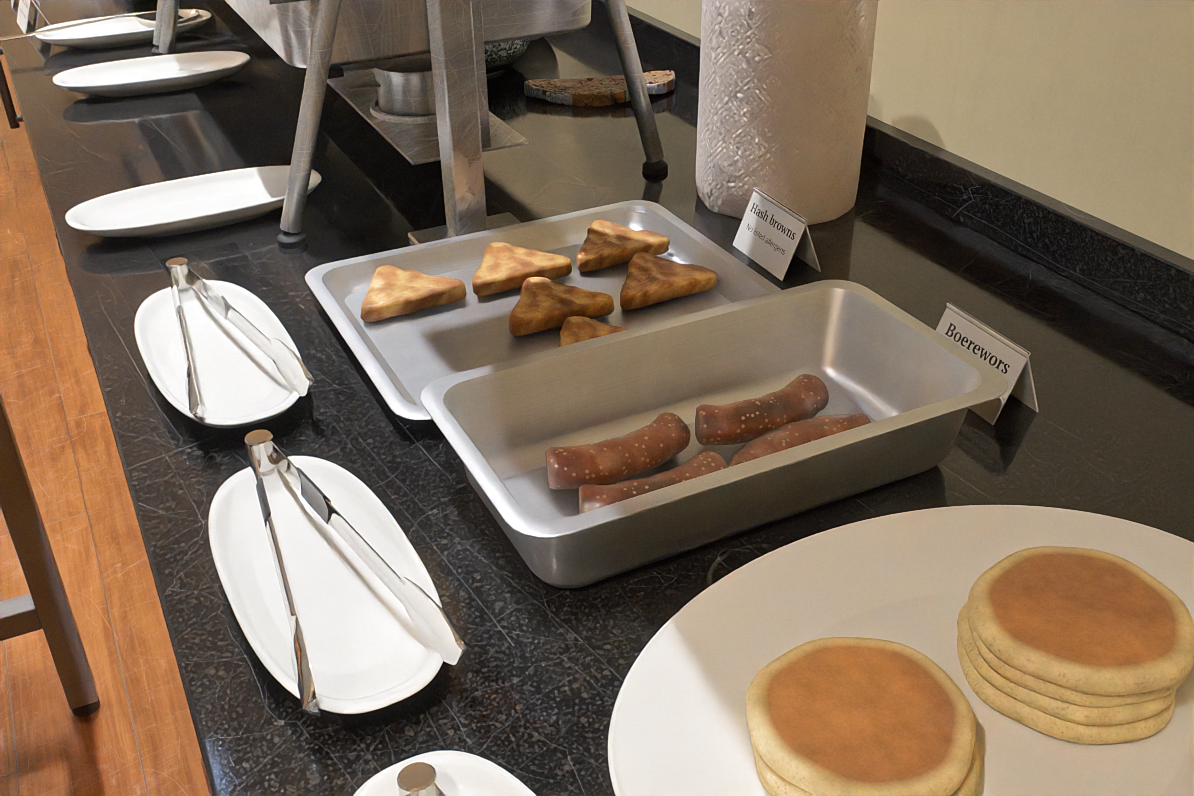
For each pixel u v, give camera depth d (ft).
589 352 2.488
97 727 5.832
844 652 1.837
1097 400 2.677
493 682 1.969
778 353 2.710
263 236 3.534
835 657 1.829
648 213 3.499
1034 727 1.822
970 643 1.904
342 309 3.076
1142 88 2.925
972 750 1.679
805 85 3.307
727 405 2.506
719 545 2.262
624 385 2.555
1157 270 2.931
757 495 2.204
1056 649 1.786
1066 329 2.959
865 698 1.754
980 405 2.630
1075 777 1.757
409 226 3.580
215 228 3.590
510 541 2.284
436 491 2.427
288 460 2.288
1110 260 3.052
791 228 3.205
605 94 4.506
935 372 2.485
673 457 2.510
